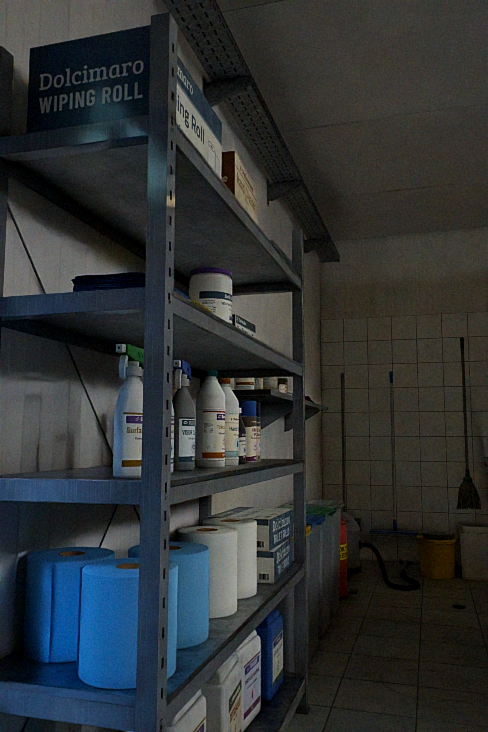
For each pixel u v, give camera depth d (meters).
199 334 1.646
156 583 1.099
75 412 1.635
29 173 1.451
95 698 1.122
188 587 1.402
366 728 2.154
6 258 1.384
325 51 2.823
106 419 1.787
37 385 1.478
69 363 1.612
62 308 1.222
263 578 2.009
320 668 2.708
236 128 3.146
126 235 1.905
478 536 4.433
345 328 5.373
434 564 4.454
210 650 1.372
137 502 1.131
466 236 5.181
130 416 1.239
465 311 5.114
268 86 3.102
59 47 1.352
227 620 1.596
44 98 1.347
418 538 4.577
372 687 2.506
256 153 3.332
